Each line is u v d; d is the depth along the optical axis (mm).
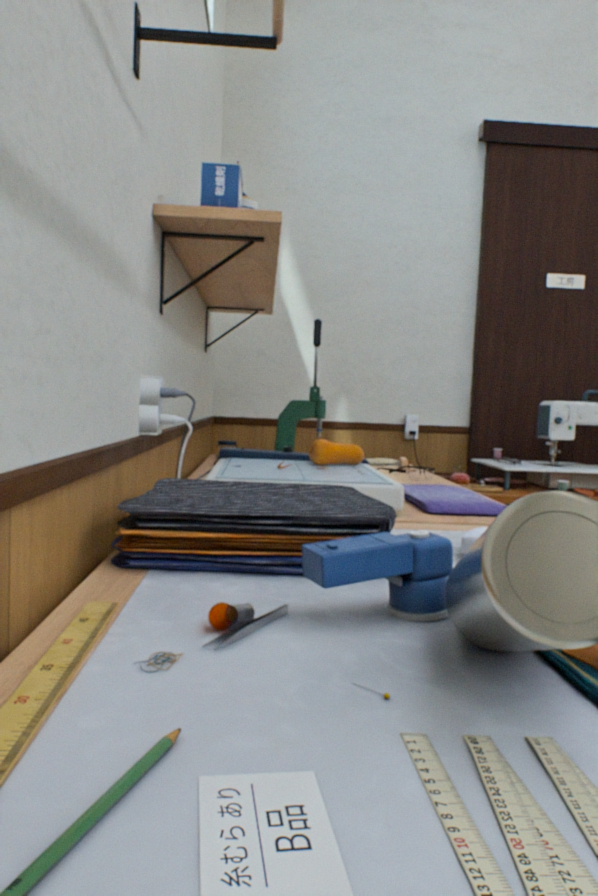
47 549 632
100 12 745
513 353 2608
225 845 287
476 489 2075
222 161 2547
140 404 1069
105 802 305
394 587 614
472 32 2565
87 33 697
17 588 557
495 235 2573
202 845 287
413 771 354
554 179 2571
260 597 656
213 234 1226
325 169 2570
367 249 2600
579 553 351
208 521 754
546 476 2243
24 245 542
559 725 413
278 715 410
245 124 2542
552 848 294
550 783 348
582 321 2615
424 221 2604
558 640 339
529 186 2567
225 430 2617
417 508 1283
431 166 2591
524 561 353
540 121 2602
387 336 2627
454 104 2580
